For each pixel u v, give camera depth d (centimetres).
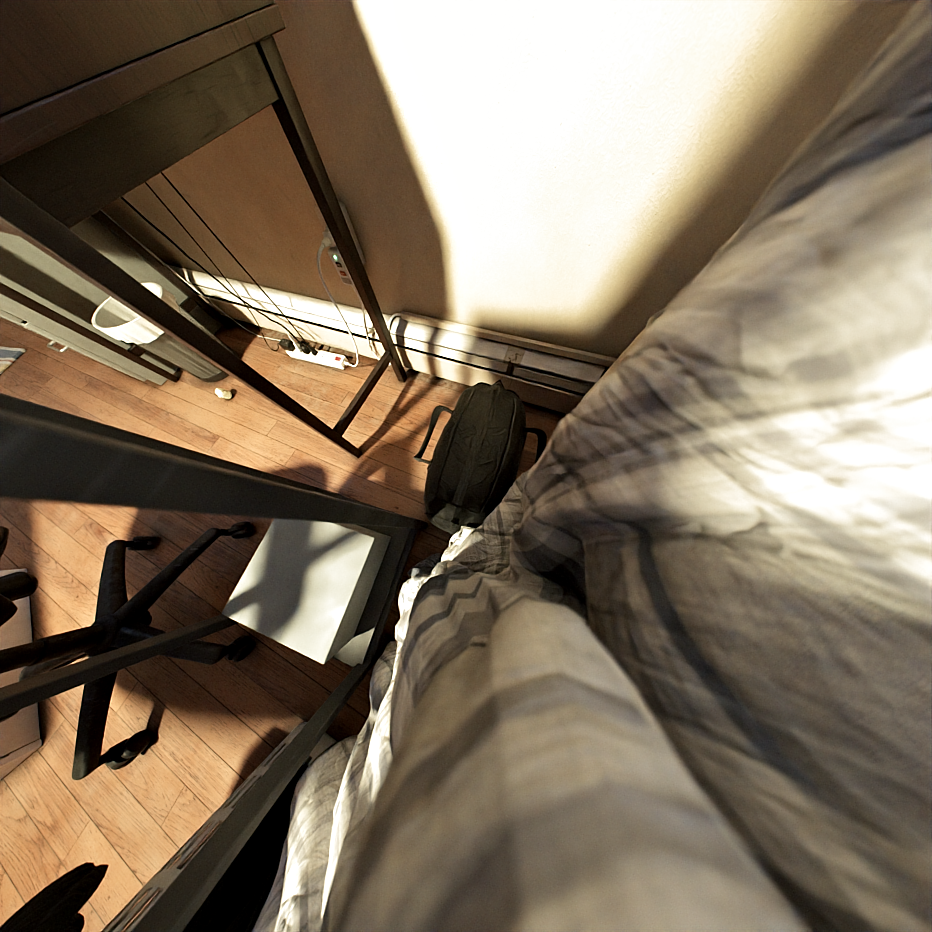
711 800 6.6
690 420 7.9
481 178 37.2
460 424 53.1
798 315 5.3
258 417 89.0
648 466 9.7
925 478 5.1
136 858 48.1
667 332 7.7
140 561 72.1
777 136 25.1
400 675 14.4
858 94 6.4
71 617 67.7
